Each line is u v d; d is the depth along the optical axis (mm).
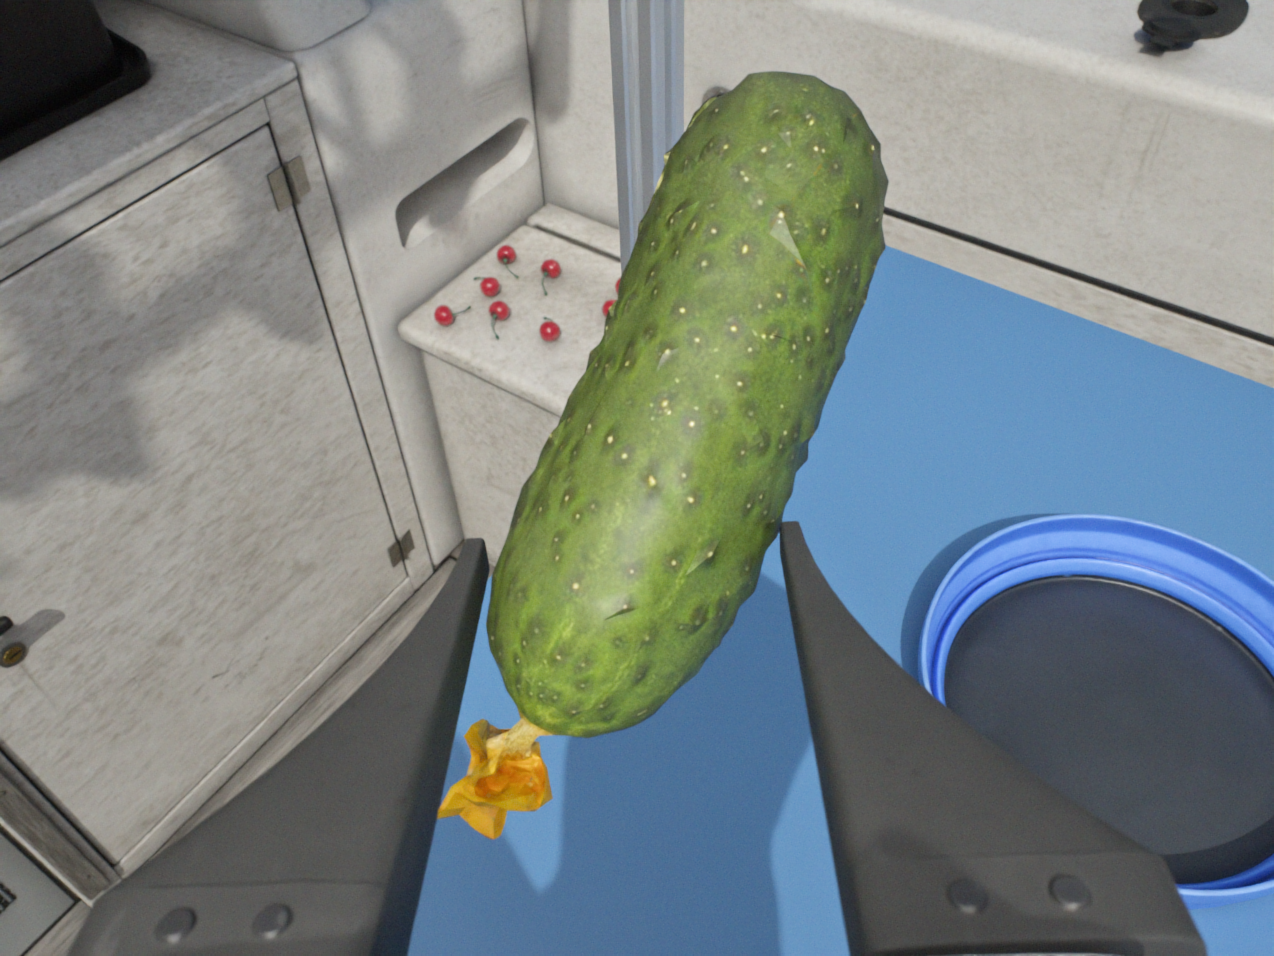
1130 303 1099
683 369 195
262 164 1082
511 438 1399
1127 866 130
